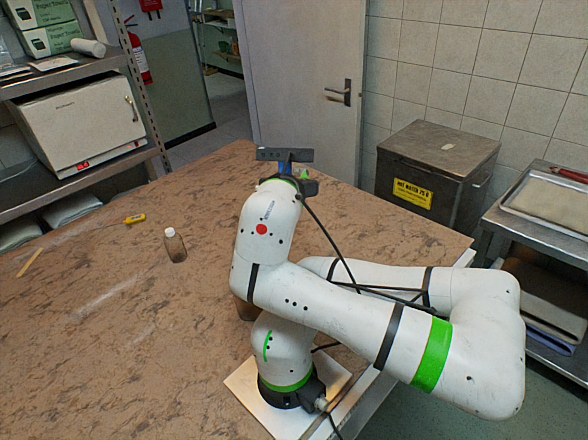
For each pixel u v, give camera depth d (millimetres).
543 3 1464
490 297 681
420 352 593
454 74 1836
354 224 1433
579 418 1609
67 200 1803
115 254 1395
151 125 1729
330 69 2022
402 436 1599
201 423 902
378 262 1271
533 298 1689
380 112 2257
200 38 5575
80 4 1684
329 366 981
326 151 2367
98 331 1131
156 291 1239
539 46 1540
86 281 1297
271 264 678
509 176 1890
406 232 1378
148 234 1472
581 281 1894
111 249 1418
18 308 1224
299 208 722
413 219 1432
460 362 579
